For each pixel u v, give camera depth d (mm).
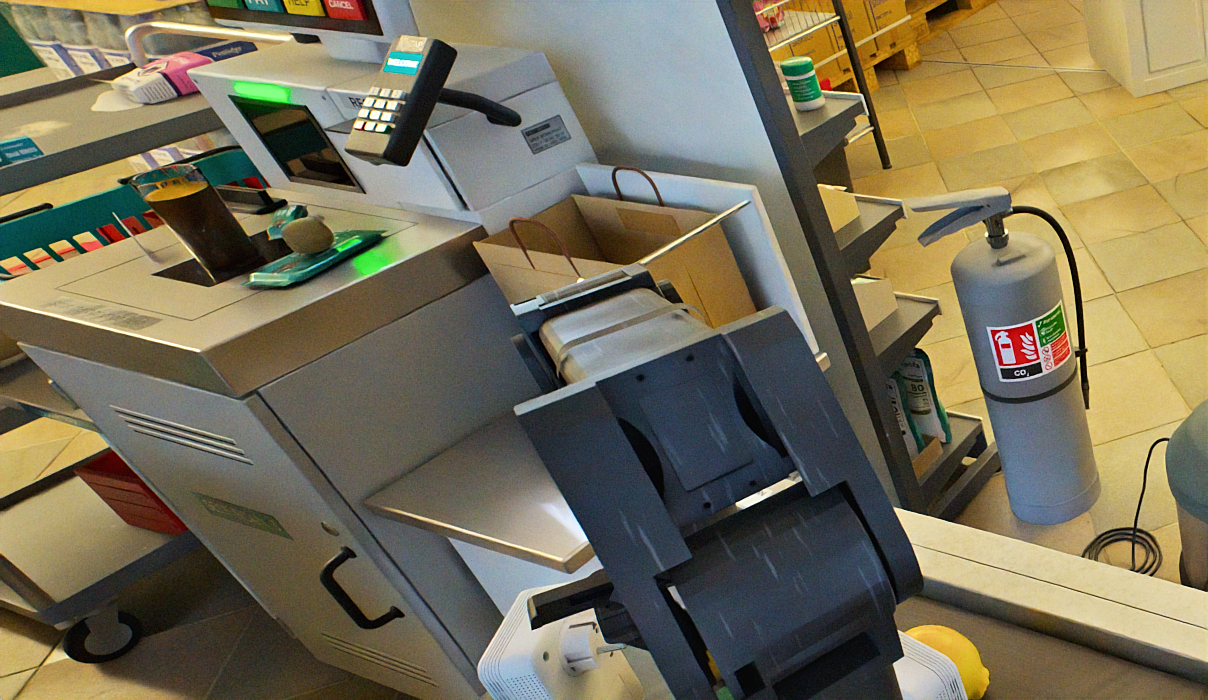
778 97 1675
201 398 1516
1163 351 2748
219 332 1458
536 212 1741
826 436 368
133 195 2026
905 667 669
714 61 1668
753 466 381
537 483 1574
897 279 3274
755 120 1702
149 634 2371
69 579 2302
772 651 356
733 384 407
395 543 1650
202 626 2368
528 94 1704
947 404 2676
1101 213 3477
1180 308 2916
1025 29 5274
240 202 1815
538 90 1716
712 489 375
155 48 3659
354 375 1564
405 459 1639
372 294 1566
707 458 373
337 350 1543
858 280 2134
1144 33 4182
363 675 2013
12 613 2489
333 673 2196
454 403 1683
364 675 2010
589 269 1538
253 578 1928
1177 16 4190
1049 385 2063
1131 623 825
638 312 465
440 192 1649
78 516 2480
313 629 1967
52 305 1577
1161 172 3682
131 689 2245
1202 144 3834
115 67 2567
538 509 1523
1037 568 889
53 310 1564
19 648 2392
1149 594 848
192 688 2222
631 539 340
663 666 340
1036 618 857
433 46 1484
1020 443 2130
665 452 366
